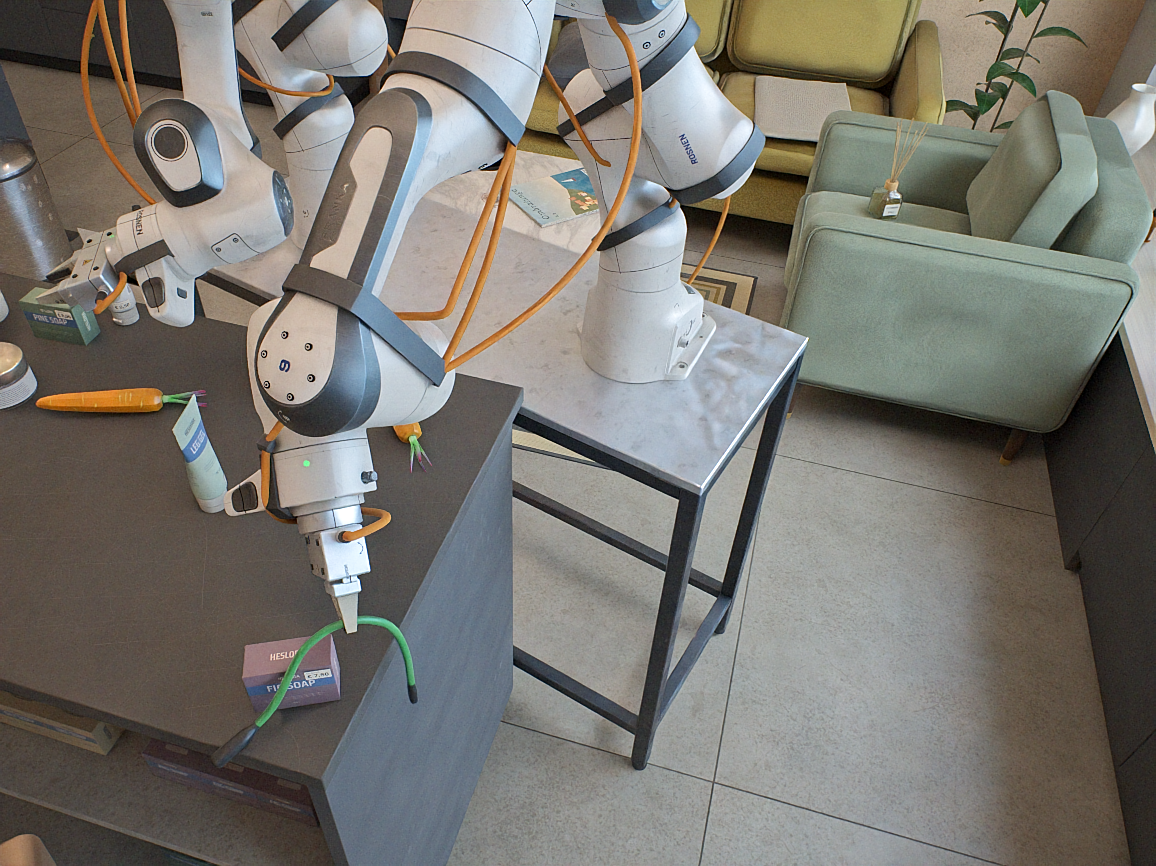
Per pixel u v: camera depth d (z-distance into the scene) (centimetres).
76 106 352.2
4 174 237.3
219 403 109.2
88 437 103.7
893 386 211.4
